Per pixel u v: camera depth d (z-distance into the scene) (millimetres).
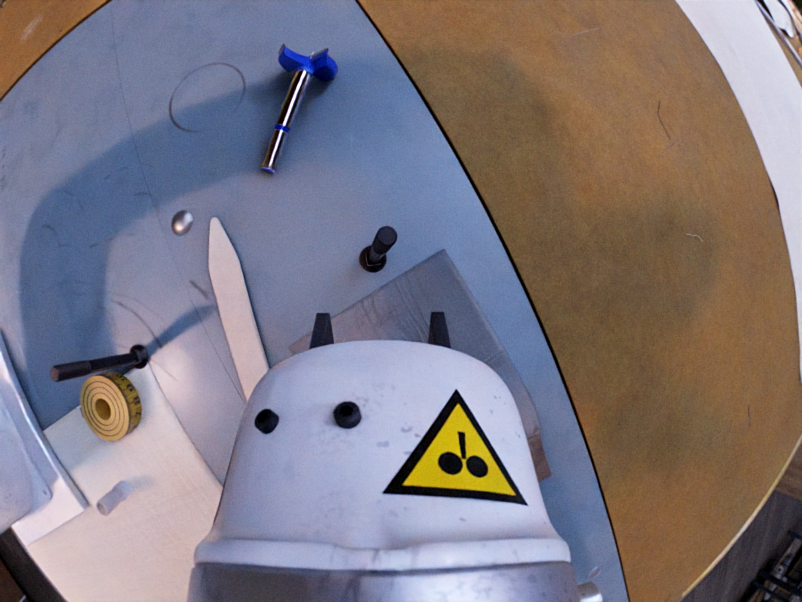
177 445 211
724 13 316
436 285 236
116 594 195
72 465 194
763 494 330
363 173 229
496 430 70
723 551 316
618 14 265
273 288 222
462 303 239
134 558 202
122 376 202
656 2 279
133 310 207
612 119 259
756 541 1567
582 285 254
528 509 57
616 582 274
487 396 77
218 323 217
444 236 238
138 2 193
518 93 245
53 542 184
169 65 205
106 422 185
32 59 171
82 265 199
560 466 254
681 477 281
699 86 284
